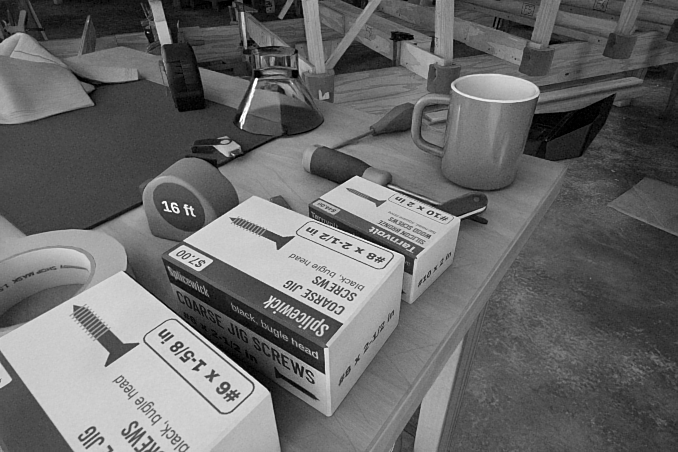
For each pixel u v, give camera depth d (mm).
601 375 1248
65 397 189
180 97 592
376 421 244
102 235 329
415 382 265
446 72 2001
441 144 531
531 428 1123
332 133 562
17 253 313
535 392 1206
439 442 664
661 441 1096
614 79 2993
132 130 565
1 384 194
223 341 278
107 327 220
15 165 489
